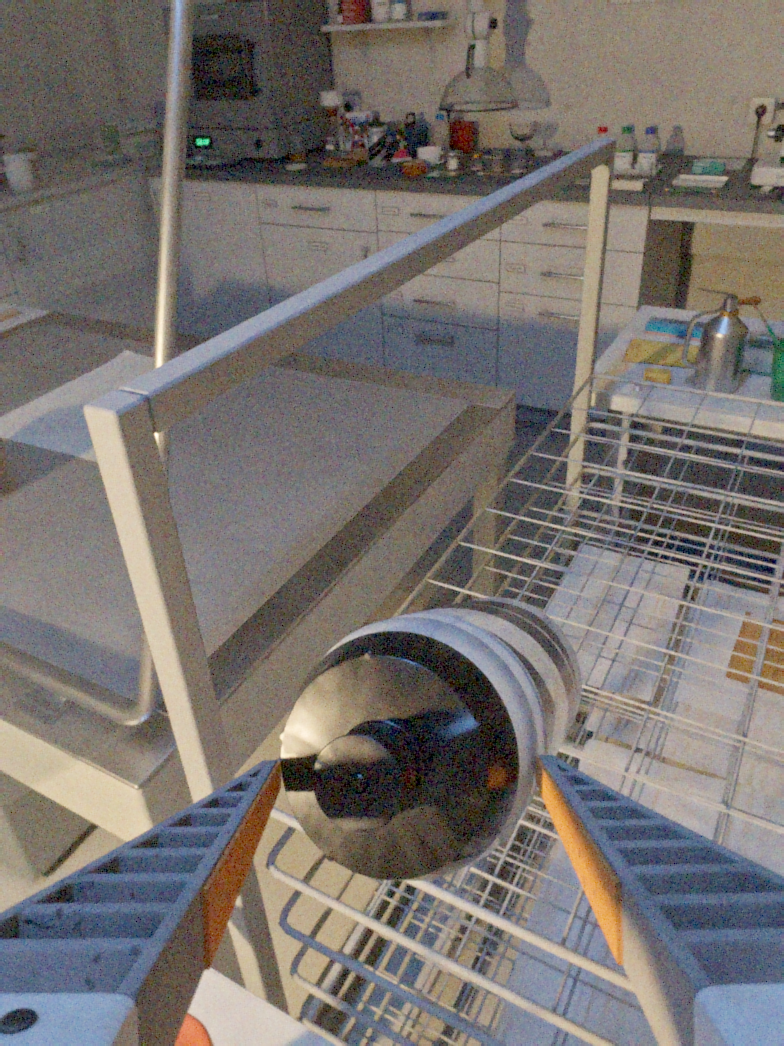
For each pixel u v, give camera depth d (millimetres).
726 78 2834
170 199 586
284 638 846
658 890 135
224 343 482
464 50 3224
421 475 1107
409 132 3203
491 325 2965
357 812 188
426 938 1438
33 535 1026
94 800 745
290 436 1228
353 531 997
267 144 3297
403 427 1235
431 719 200
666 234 2821
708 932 113
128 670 805
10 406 1378
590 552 1266
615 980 479
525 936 504
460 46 3224
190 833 160
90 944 114
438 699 200
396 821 200
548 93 3149
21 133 3713
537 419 3141
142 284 3640
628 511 2585
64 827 1398
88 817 776
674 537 1850
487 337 2998
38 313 1813
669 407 1301
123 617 877
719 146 2950
